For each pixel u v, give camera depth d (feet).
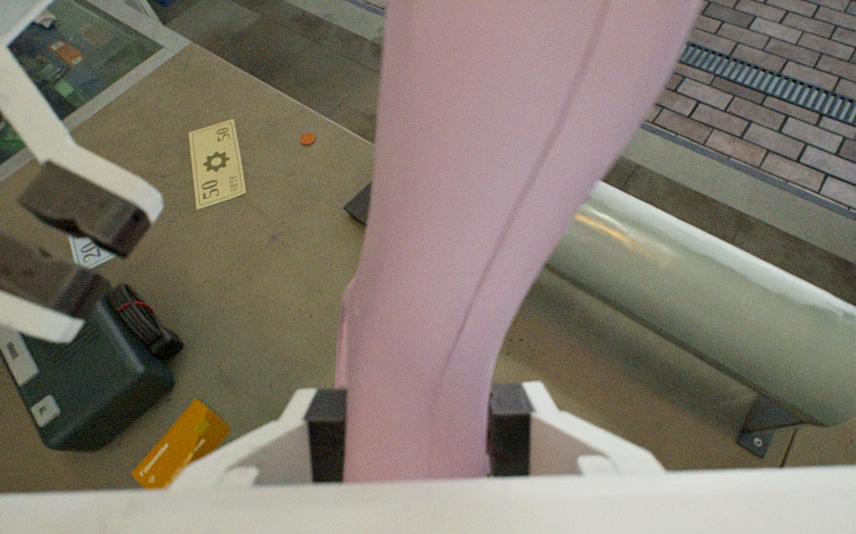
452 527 0.169
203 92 2.133
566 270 1.061
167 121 2.061
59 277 0.260
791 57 6.001
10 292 0.248
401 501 0.184
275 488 0.198
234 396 1.446
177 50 2.297
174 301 1.624
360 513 0.178
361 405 0.276
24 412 1.478
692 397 1.334
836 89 5.685
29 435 1.441
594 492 0.187
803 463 1.233
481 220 0.170
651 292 0.953
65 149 0.271
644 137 5.573
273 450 0.278
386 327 0.237
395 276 0.210
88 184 0.274
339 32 7.007
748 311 0.877
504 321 0.233
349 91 6.382
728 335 0.898
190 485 0.234
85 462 1.388
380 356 0.252
